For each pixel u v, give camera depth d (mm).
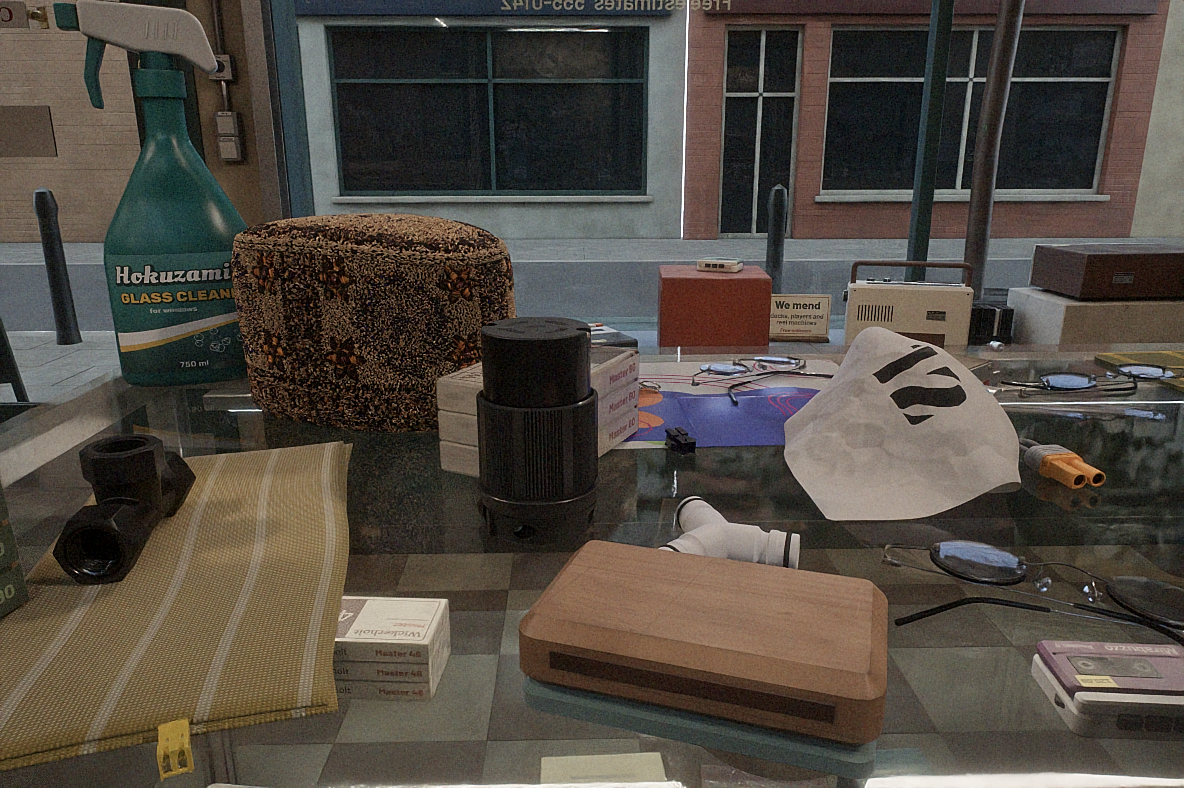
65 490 2928
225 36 2531
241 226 641
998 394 568
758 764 586
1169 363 692
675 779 1577
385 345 522
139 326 622
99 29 578
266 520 401
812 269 8302
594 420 382
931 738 1685
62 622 317
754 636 251
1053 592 2239
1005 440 419
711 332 2338
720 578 285
